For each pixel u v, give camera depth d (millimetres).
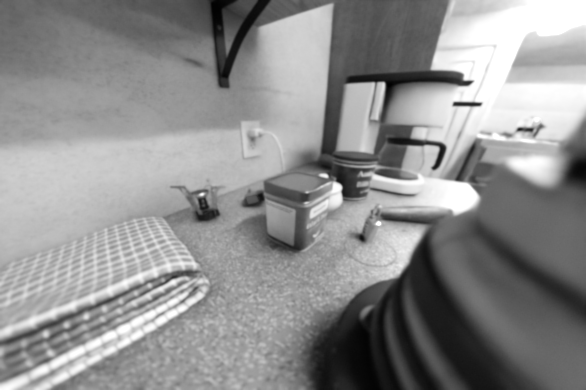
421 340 60
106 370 121
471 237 57
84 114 215
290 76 527
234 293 195
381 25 535
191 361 131
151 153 302
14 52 152
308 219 232
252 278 216
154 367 126
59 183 217
